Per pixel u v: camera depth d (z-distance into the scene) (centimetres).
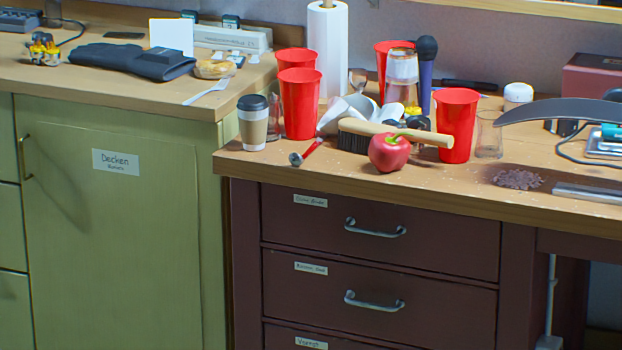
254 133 302.0
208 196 327.9
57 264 352.6
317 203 303.8
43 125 339.1
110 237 343.1
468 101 298.3
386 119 305.4
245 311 320.9
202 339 343.1
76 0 376.8
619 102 298.9
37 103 337.8
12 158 346.7
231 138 326.6
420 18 341.9
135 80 334.3
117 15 373.1
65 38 363.9
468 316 299.0
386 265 302.4
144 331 349.3
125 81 333.8
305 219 306.4
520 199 280.6
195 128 322.7
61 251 350.7
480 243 291.8
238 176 302.8
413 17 342.5
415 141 295.6
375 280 304.9
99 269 347.9
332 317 312.6
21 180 348.1
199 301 339.3
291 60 324.3
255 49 349.8
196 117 319.7
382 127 300.3
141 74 334.2
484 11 334.9
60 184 343.4
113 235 342.5
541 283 308.3
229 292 338.0
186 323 343.2
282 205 307.5
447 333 302.5
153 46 347.6
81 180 340.4
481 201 282.3
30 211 350.4
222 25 355.6
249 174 301.6
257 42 348.8
